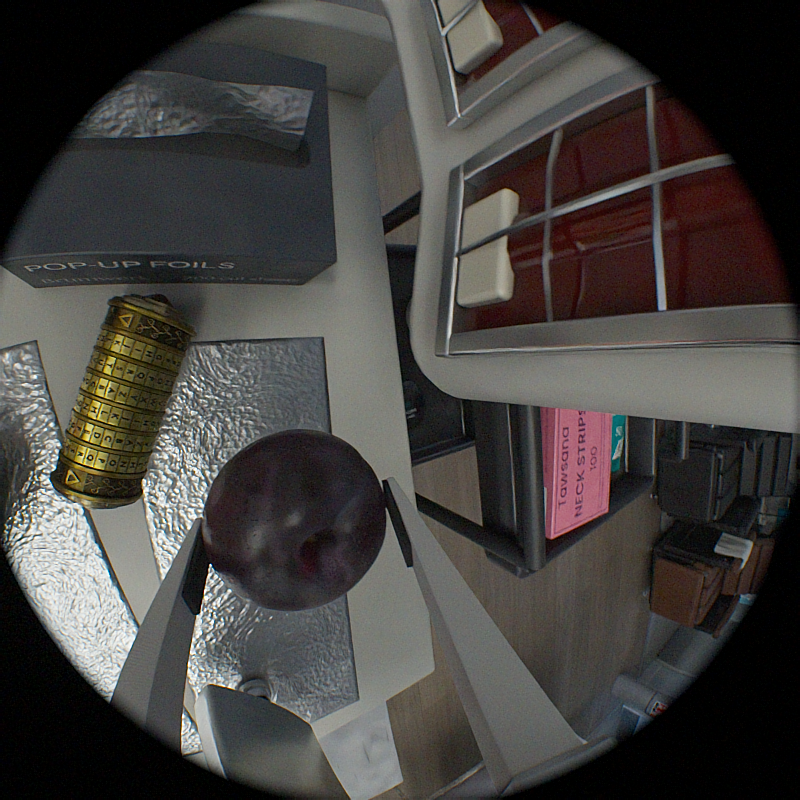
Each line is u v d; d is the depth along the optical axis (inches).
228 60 5.76
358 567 4.31
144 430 6.47
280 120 5.71
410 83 3.61
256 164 6.26
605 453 13.78
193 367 8.05
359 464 4.59
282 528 3.75
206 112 5.39
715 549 80.29
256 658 9.13
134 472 6.47
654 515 95.24
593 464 13.32
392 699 51.32
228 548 3.78
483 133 3.05
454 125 3.09
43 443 6.56
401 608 11.57
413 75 3.54
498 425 11.46
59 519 6.74
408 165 46.71
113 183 5.11
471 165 2.89
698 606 81.86
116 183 5.14
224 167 5.98
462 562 56.48
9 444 6.17
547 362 2.61
